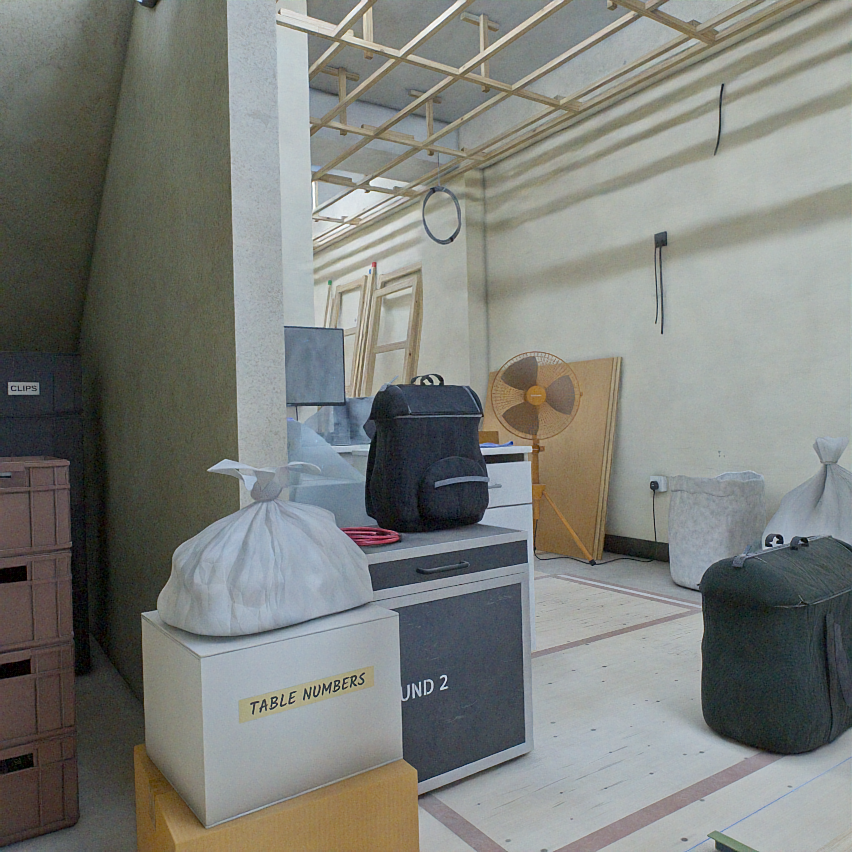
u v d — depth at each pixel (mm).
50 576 1485
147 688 1092
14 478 1785
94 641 2849
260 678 940
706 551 3335
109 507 2534
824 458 2983
